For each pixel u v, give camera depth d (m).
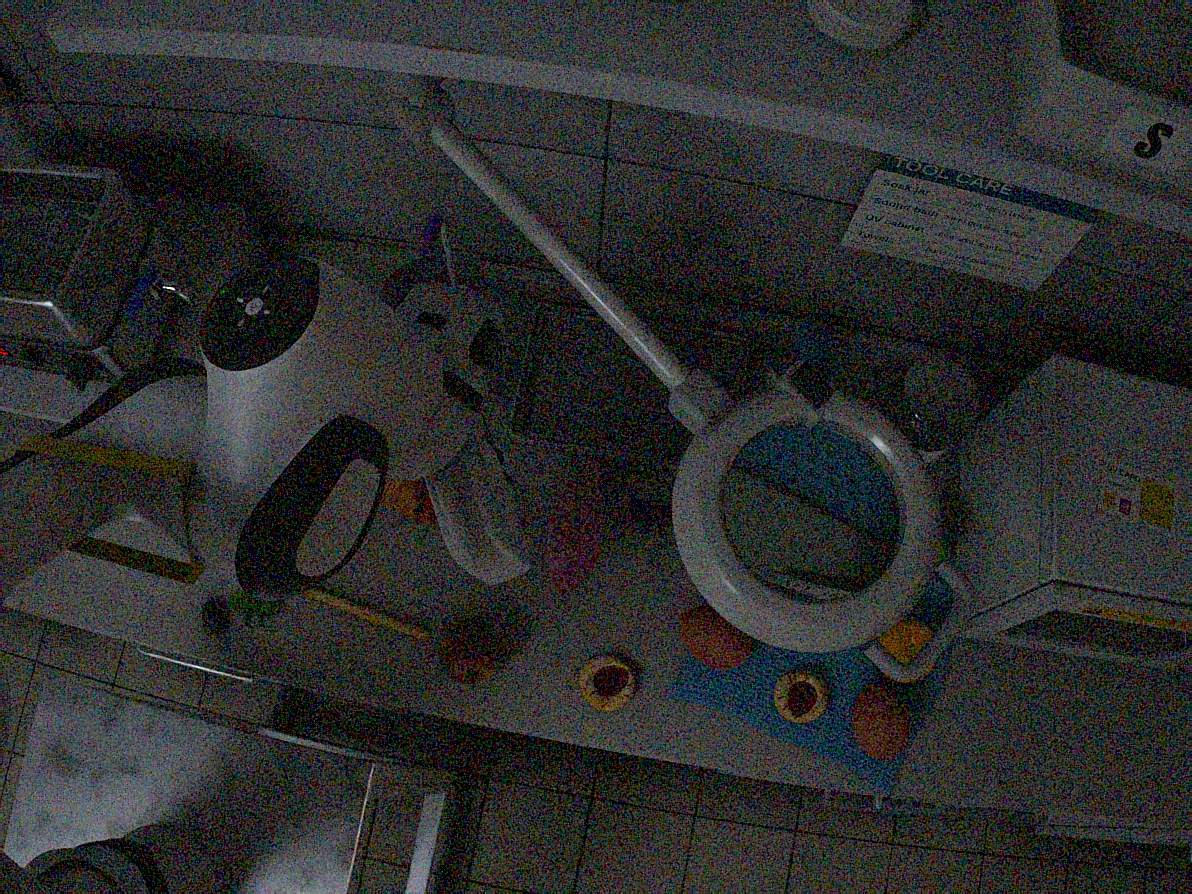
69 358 0.796
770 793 1.708
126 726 0.924
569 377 1.012
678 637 0.925
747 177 0.793
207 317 0.432
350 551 0.490
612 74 0.437
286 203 0.965
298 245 1.012
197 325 0.898
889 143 0.441
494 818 1.683
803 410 0.536
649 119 0.745
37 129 0.878
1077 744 0.892
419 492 0.926
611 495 0.973
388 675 0.905
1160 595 0.709
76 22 0.449
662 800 1.701
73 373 0.796
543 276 1.001
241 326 0.422
